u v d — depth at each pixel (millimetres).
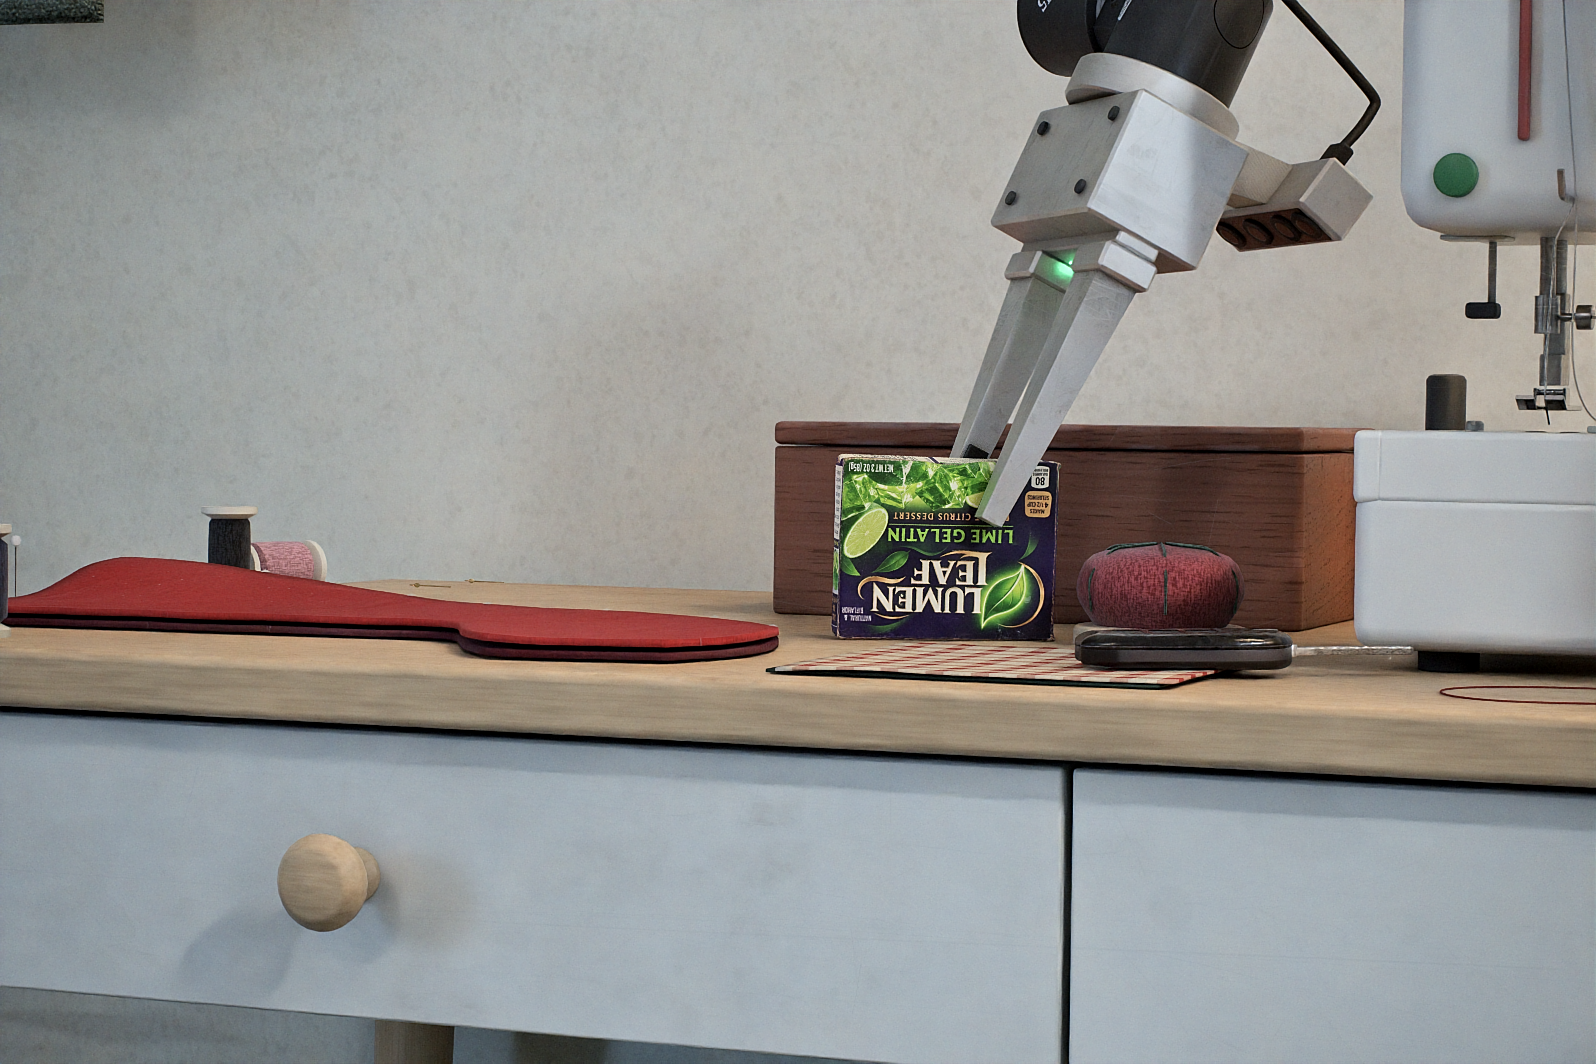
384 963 1254
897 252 1764
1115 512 1516
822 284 1779
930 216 1756
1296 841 1126
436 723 1231
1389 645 1253
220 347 1915
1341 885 1121
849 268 1774
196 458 1922
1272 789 1129
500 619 1406
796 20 1781
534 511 1845
